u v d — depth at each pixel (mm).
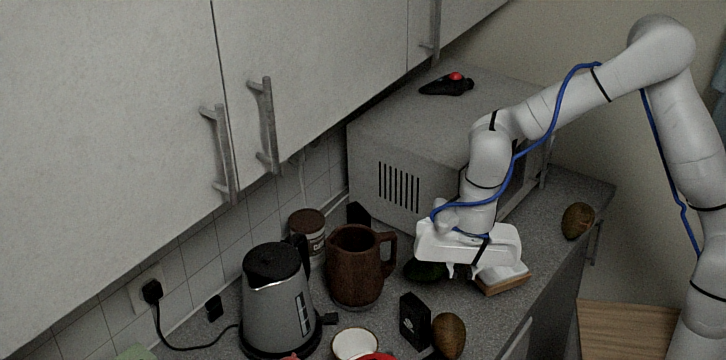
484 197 1252
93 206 877
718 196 1188
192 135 979
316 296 1634
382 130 1716
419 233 1332
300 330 1456
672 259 1999
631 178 1952
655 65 1095
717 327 1275
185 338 1538
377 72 1327
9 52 723
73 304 901
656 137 1224
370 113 1783
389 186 1746
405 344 1514
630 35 1150
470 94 1854
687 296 1289
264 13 1018
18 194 785
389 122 1746
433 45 1411
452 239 1322
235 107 1033
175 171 974
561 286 1989
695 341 1312
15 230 796
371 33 1267
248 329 1461
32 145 779
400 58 1381
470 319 1569
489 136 1189
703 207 1225
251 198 1639
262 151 1119
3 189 767
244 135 1070
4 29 710
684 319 1322
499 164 1198
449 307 1599
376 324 1562
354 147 1759
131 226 940
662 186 1908
